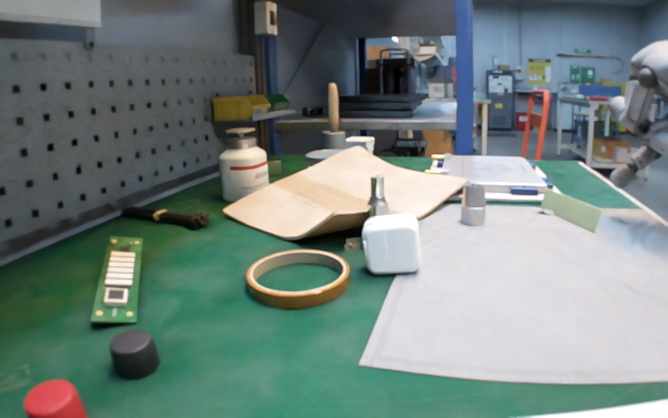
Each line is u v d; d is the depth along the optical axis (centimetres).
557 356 21.4
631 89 39.9
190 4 73.4
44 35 43.3
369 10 123.1
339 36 170.8
